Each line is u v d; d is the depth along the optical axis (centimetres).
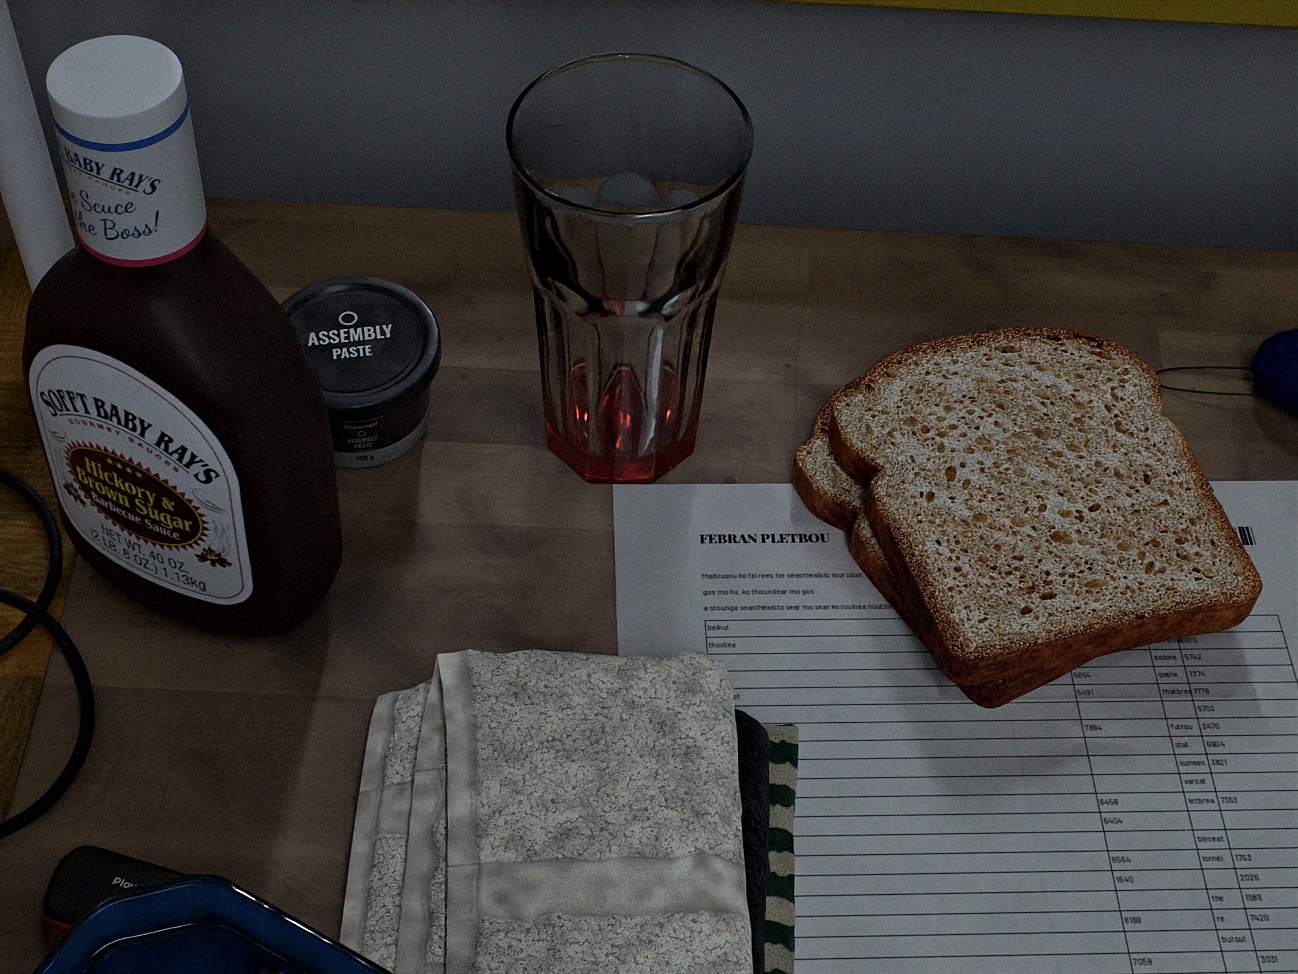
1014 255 86.6
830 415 78.0
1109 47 91.9
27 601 71.5
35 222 74.9
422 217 86.7
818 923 65.7
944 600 70.5
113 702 70.2
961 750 70.2
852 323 83.6
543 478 77.5
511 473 77.6
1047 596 71.2
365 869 64.7
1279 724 71.4
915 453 74.9
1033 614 70.3
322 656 71.8
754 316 83.6
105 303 60.5
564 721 65.8
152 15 92.2
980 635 69.6
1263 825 68.7
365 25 92.3
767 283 84.9
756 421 79.8
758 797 66.3
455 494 76.8
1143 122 95.6
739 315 83.6
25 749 68.8
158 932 47.3
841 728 70.6
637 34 92.2
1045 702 71.6
